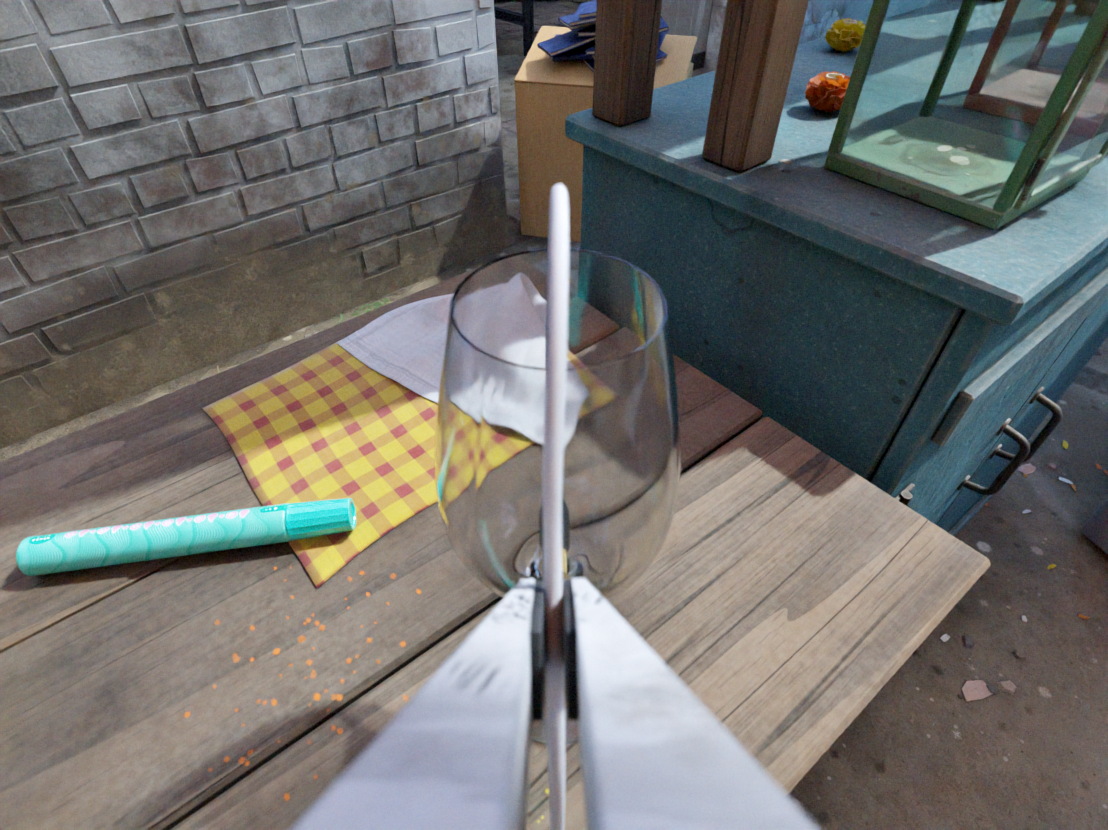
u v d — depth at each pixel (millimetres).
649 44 513
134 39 1257
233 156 1488
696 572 365
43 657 338
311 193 1647
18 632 349
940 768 975
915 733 1013
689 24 2594
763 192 449
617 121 543
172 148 1400
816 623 341
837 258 438
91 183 1346
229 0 1318
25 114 1216
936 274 376
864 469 502
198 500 413
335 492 413
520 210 2170
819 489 407
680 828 50
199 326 1657
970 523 1302
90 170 1330
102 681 327
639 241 589
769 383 541
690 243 540
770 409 553
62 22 1180
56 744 305
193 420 468
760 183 459
